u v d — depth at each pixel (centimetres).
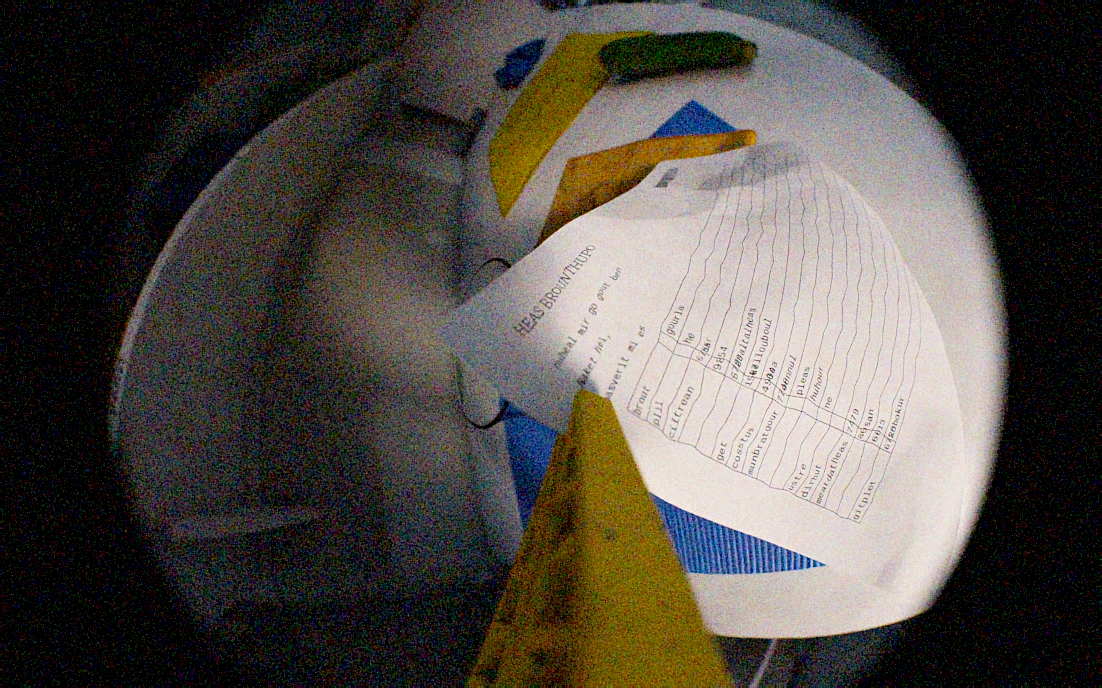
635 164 20.1
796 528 5.5
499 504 37.1
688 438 7.7
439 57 56.4
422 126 80.6
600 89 25.0
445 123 91.6
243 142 12.7
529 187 37.3
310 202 40.0
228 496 13.9
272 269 30.3
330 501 28.4
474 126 75.3
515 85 51.4
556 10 45.3
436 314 55.1
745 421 7.4
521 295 8.3
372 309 46.1
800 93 7.4
